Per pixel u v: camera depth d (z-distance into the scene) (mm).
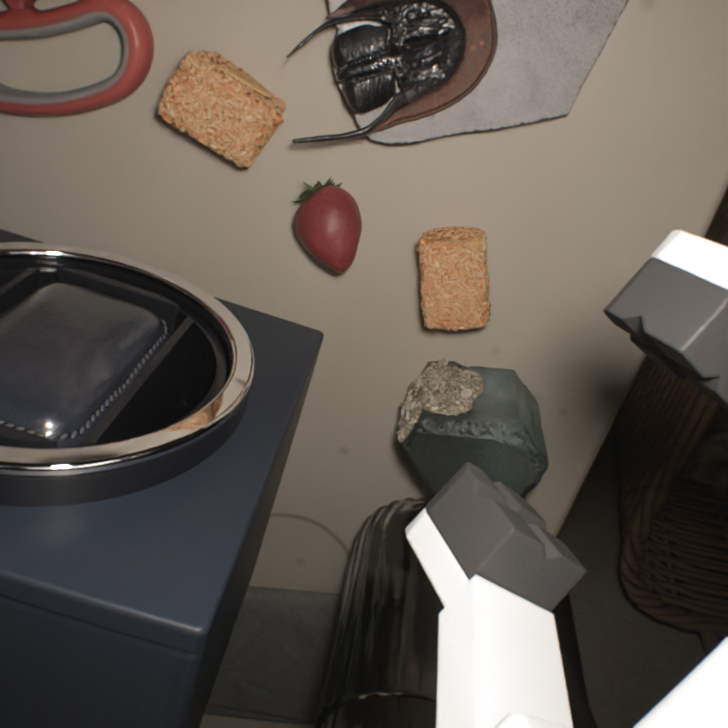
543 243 229
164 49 209
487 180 220
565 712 84
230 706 385
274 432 192
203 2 201
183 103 196
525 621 87
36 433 157
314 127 217
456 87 194
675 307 82
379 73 189
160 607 135
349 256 215
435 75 189
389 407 272
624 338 244
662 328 82
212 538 154
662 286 85
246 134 199
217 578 145
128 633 136
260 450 184
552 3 182
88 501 152
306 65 207
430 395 233
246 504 166
